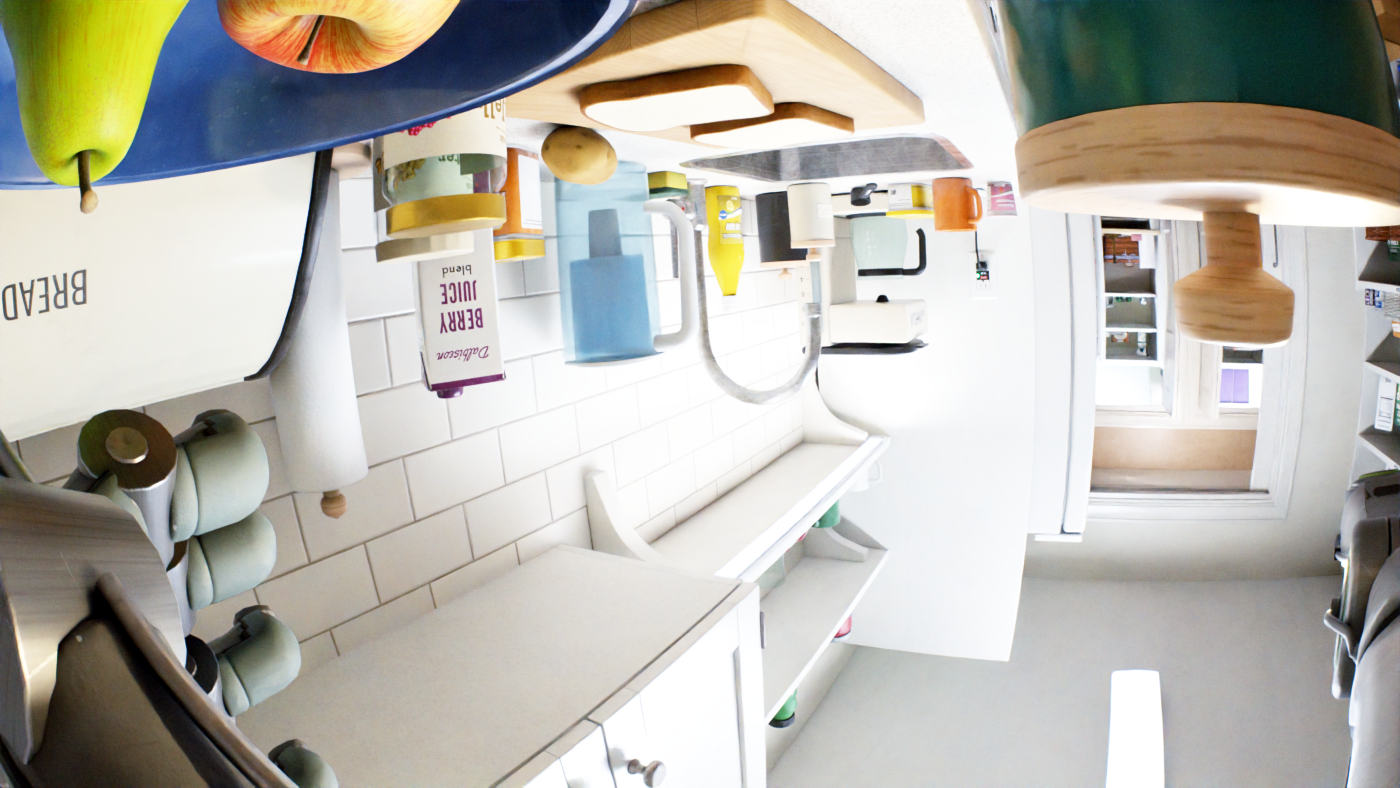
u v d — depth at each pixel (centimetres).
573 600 76.0
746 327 143.1
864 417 173.0
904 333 133.9
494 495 82.9
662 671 60.4
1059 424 147.0
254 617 9.6
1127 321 431.2
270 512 54.6
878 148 104.4
